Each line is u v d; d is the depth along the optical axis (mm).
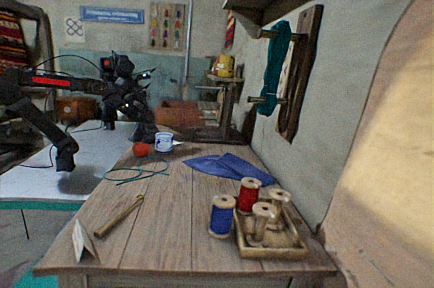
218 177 784
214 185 728
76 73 2461
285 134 710
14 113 2320
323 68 570
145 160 876
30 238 1373
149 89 2562
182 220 552
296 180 669
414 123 327
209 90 2436
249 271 421
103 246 451
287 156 740
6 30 2254
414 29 351
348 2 486
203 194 672
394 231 345
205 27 2360
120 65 940
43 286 905
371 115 408
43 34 2191
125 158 881
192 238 496
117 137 1268
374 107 402
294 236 500
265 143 954
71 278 436
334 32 527
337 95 508
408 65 345
